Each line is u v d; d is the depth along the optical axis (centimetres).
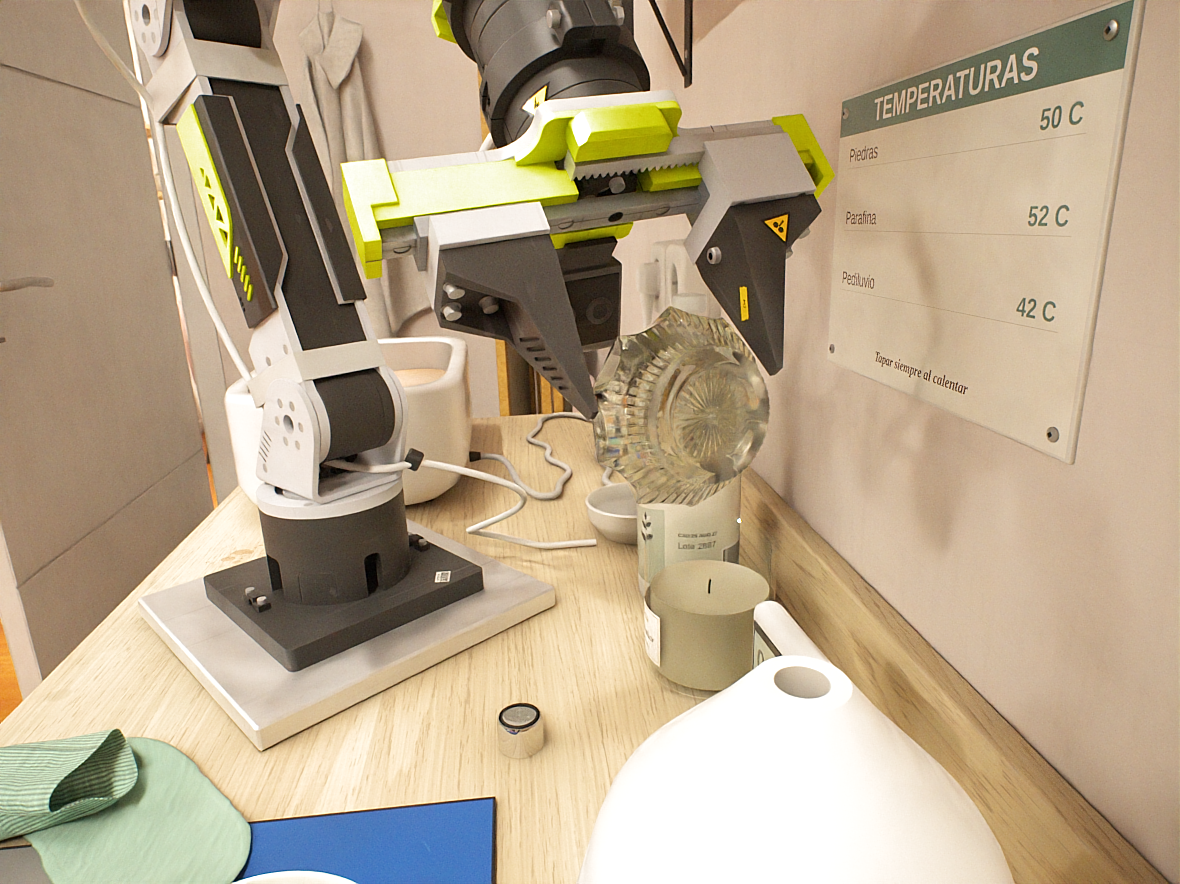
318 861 32.4
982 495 32.2
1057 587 28.0
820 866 16.5
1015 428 29.4
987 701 32.7
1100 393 25.4
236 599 49.7
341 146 180.9
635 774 20.8
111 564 155.7
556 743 39.6
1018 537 30.0
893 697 37.6
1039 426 28.1
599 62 27.1
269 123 47.4
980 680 33.1
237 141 45.1
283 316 44.7
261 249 44.6
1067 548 27.3
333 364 46.3
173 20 44.7
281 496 49.8
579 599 54.6
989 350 30.7
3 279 127.6
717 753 18.7
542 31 26.8
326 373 45.8
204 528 69.8
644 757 21.2
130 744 38.1
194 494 197.4
